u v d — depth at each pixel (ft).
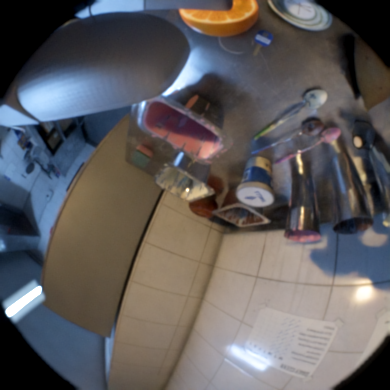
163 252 2.062
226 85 0.691
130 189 2.057
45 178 4.712
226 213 1.872
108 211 1.813
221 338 1.355
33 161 3.136
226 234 2.593
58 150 4.007
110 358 0.961
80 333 1.945
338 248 0.895
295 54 0.340
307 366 0.350
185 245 2.271
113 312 1.429
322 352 0.370
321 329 0.570
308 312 0.805
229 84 0.678
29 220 3.651
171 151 1.481
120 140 2.081
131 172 2.110
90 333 2.319
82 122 4.826
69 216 1.448
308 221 0.880
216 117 0.790
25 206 3.539
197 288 2.190
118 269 1.697
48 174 4.416
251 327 1.180
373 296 0.322
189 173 1.233
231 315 1.517
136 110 1.030
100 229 1.694
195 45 0.466
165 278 1.972
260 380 0.518
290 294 1.093
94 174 1.772
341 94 0.380
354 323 0.332
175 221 2.274
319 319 0.663
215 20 0.202
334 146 0.719
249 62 0.502
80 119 4.993
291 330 0.804
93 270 1.483
